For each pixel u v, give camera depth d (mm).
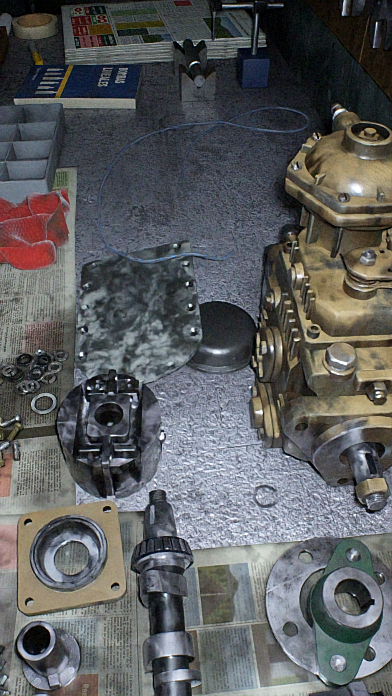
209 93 962
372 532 448
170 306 584
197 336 548
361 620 369
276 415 485
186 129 899
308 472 485
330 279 397
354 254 378
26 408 526
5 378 550
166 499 440
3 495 466
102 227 719
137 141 871
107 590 397
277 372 458
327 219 375
